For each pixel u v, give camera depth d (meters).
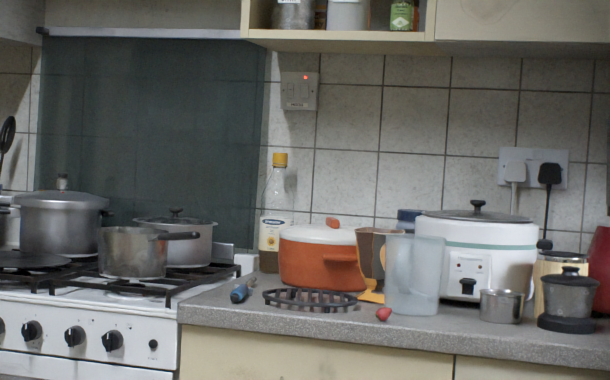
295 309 1.821
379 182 2.298
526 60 2.184
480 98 2.218
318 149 2.337
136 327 1.875
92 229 2.291
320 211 2.345
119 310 1.879
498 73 2.203
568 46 1.909
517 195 2.206
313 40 2.043
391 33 1.972
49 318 1.930
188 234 1.834
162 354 1.862
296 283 2.080
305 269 2.058
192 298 1.885
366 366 1.746
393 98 2.277
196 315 1.816
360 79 2.297
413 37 1.959
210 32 2.354
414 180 2.273
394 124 2.280
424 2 2.237
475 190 2.233
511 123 2.201
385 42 2.009
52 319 1.928
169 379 1.854
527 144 2.193
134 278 1.964
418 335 1.695
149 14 2.446
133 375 1.876
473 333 1.673
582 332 1.714
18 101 2.571
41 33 2.459
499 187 2.217
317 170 2.341
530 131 2.190
